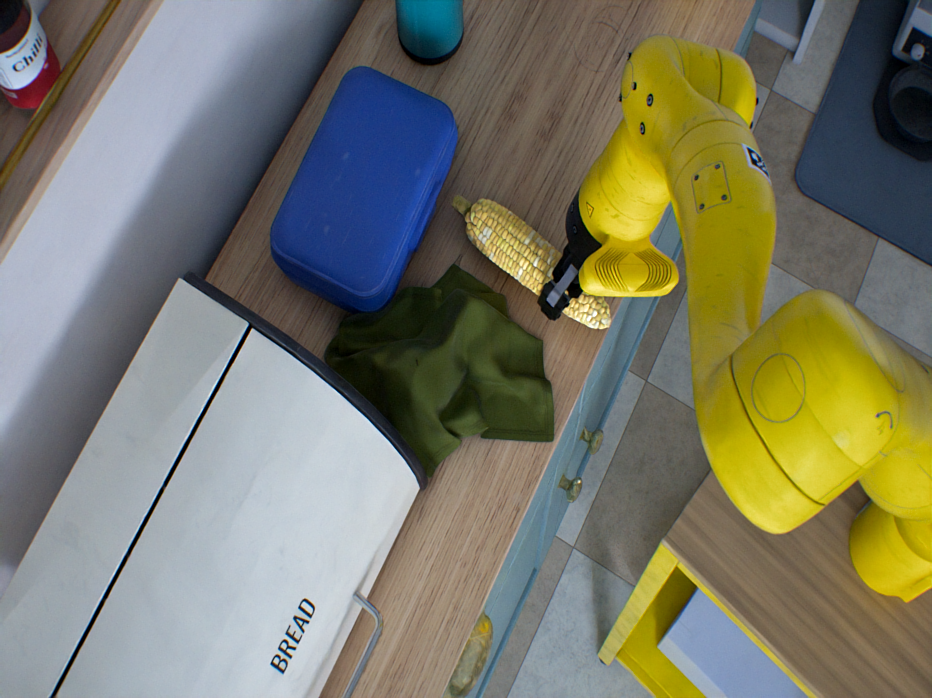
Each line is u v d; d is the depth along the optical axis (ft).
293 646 3.330
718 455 2.075
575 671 6.436
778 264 7.160
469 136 4.180
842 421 1.959
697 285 2.381
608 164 3.187
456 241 4.055
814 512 2.096
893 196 7.272
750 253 2.421
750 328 2.367
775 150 7.403
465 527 3.747
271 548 3.259
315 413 3.342
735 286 2.379
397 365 3.724
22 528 3.651
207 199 3.993
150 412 3.267
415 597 3.681
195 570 3.169
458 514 3.760
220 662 3.174
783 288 7.111
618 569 6.606
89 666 3.065
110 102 3.175
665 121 2.726
